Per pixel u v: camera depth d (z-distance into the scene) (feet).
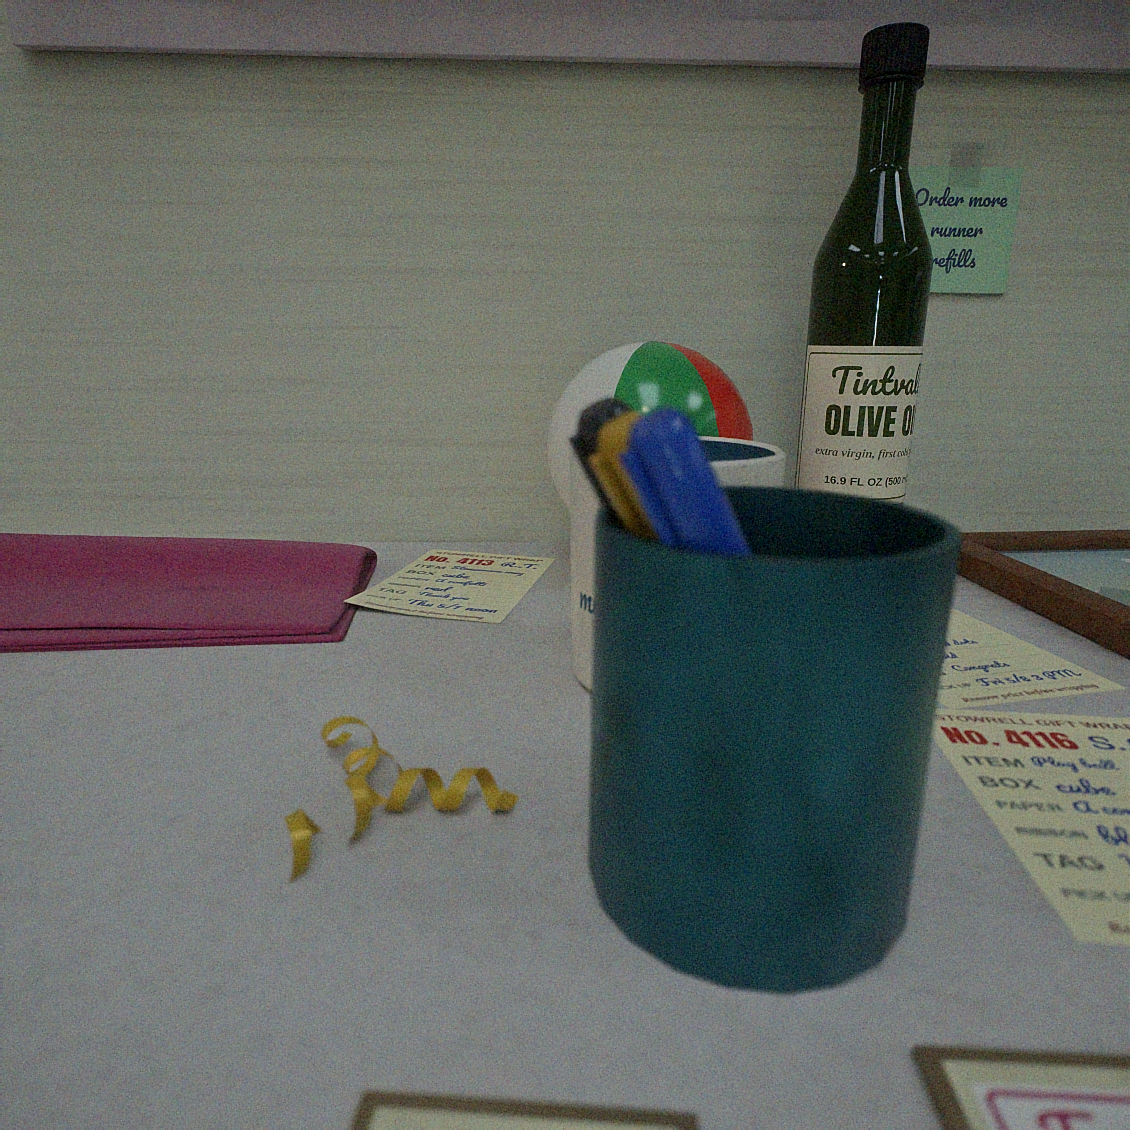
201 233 1.634
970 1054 0.506
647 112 1.603
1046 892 0.669
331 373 1.718
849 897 0.547
